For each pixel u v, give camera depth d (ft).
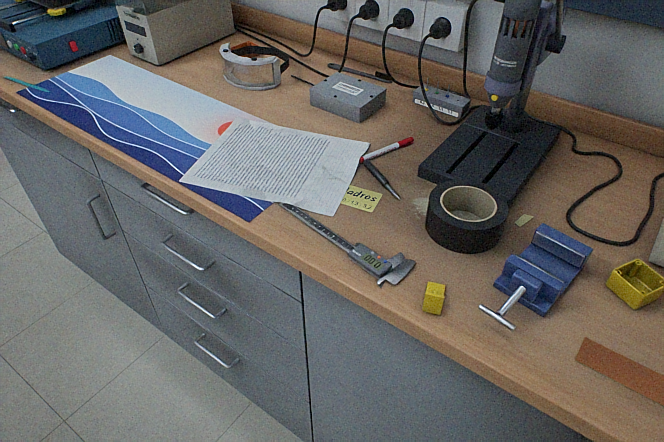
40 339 5.336
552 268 2.215
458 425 2.550
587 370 1.882
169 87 3.536
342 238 2.385
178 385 4.943
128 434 4.577
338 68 3.746
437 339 2.004
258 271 2.957
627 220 2.512
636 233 2.417
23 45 3.657
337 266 2.272
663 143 2.870
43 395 4.859
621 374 1.864
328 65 3.780
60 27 3.774
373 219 2.511
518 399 2.127
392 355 2.559
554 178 2.769
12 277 5.985
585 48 2.888
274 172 2.790
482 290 2.170
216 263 3.268
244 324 3.574
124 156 2.912
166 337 5.360
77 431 4.596
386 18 3.413
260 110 3.311
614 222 2.500
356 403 3.163
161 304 4.550
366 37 3.764
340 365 2.995
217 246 3.110
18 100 3.417
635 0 2.531
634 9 2.555
